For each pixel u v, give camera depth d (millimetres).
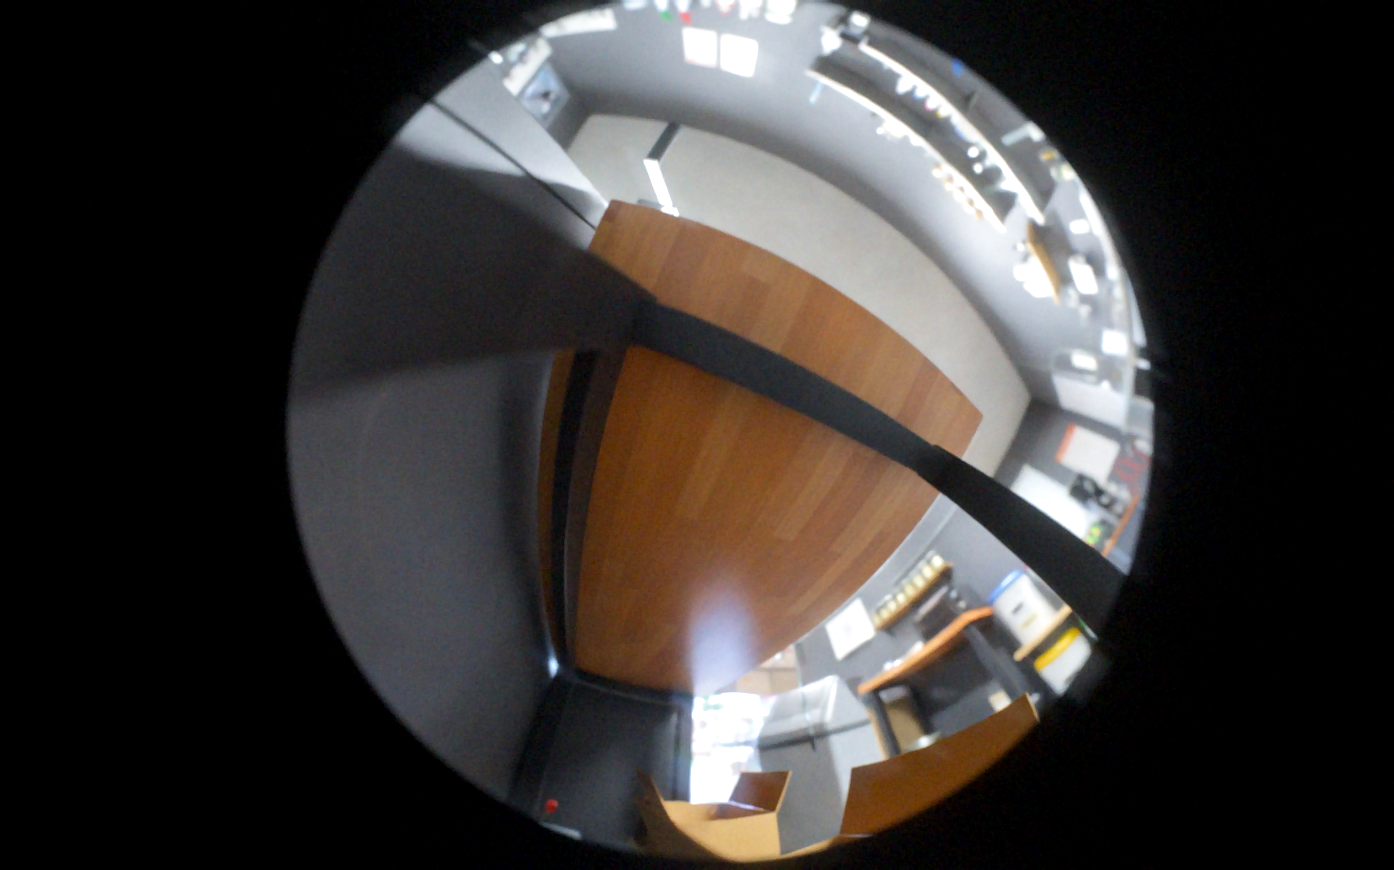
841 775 241
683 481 315
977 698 493
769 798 121
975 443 2515
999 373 2161
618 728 524
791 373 222
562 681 535
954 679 729
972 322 1958
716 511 333
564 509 242
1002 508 169
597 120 1212
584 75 645
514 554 297
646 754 453
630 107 1096
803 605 429
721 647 494
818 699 562
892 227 1674
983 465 2661
